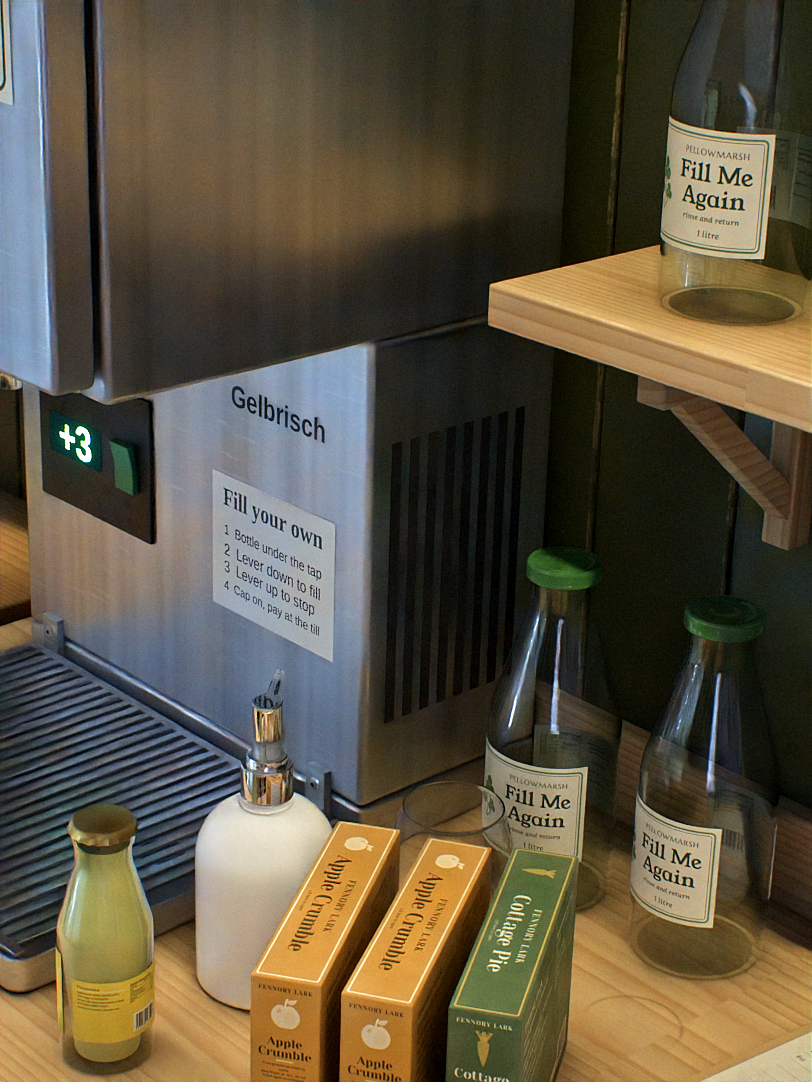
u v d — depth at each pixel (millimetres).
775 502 1380
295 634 1510
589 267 1371
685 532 1494
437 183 1376
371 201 1343
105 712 1651
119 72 1190
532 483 1524
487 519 1503
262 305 1309
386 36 1311
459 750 1557
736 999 1380
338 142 1311
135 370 1258
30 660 1728
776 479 1373
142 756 1588
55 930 1379
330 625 1478
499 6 1367
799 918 1469
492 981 1160
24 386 1695
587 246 1498
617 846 1549
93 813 1259
